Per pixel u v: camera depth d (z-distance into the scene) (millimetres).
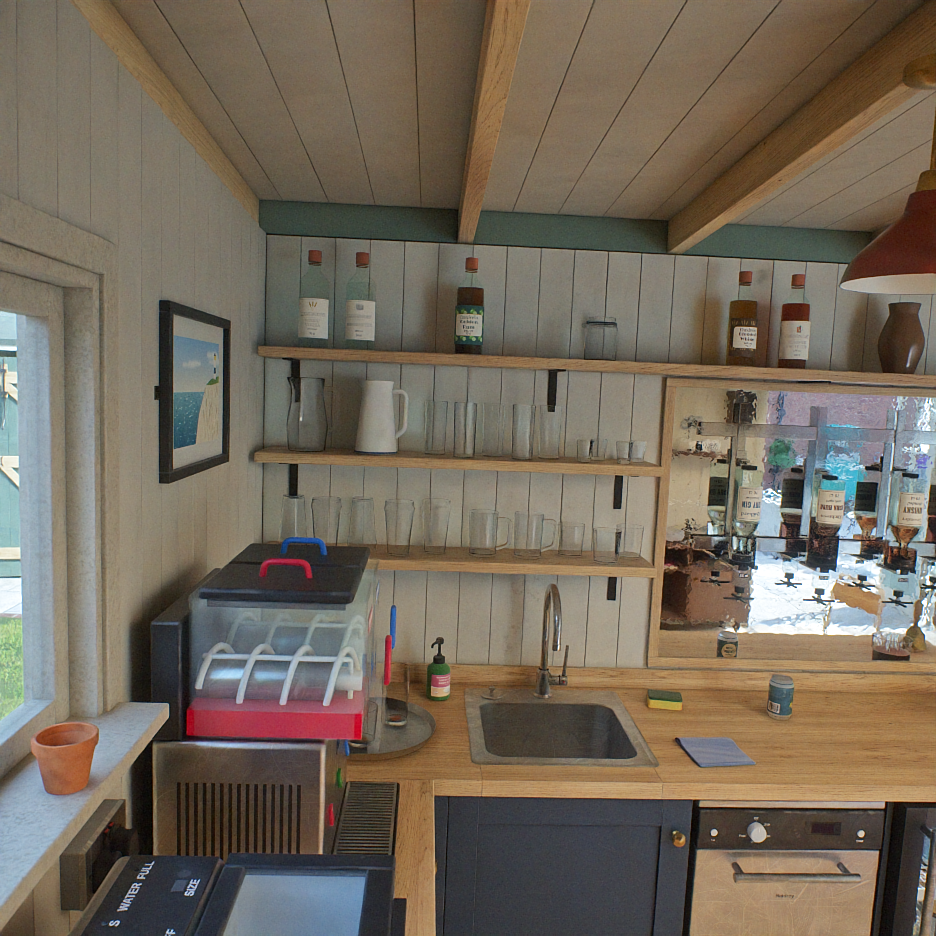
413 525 2338
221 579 1315
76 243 1023
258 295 2158
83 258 1045
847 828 1875
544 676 2285
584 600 2386
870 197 1993
